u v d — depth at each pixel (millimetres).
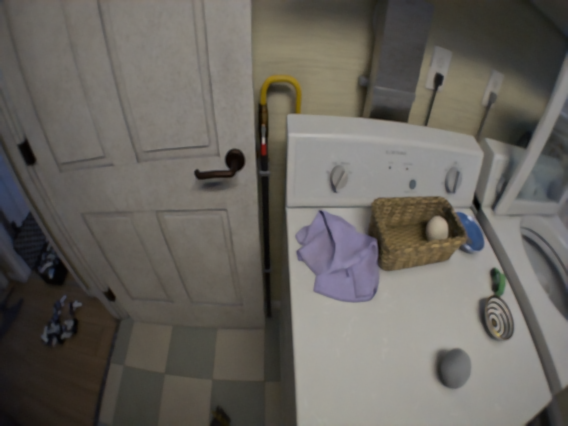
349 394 372
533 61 541
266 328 1378
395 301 479
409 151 586
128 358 1189
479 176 674
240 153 671
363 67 648
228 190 754
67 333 1165
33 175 644
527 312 446
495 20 498
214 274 1024
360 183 620
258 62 638
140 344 1252
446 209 561
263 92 645
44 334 1115
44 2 337
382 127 600
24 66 414
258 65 644
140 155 662
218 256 951
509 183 564
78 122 558
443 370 354
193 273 1017
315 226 581
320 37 599
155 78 528
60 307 1277
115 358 1174
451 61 609
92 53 453
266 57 631
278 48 617
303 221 615
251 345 1312
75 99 516
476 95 667
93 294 1373
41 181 675
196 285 1074
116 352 1197
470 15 510
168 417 1032
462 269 523
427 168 606
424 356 402
